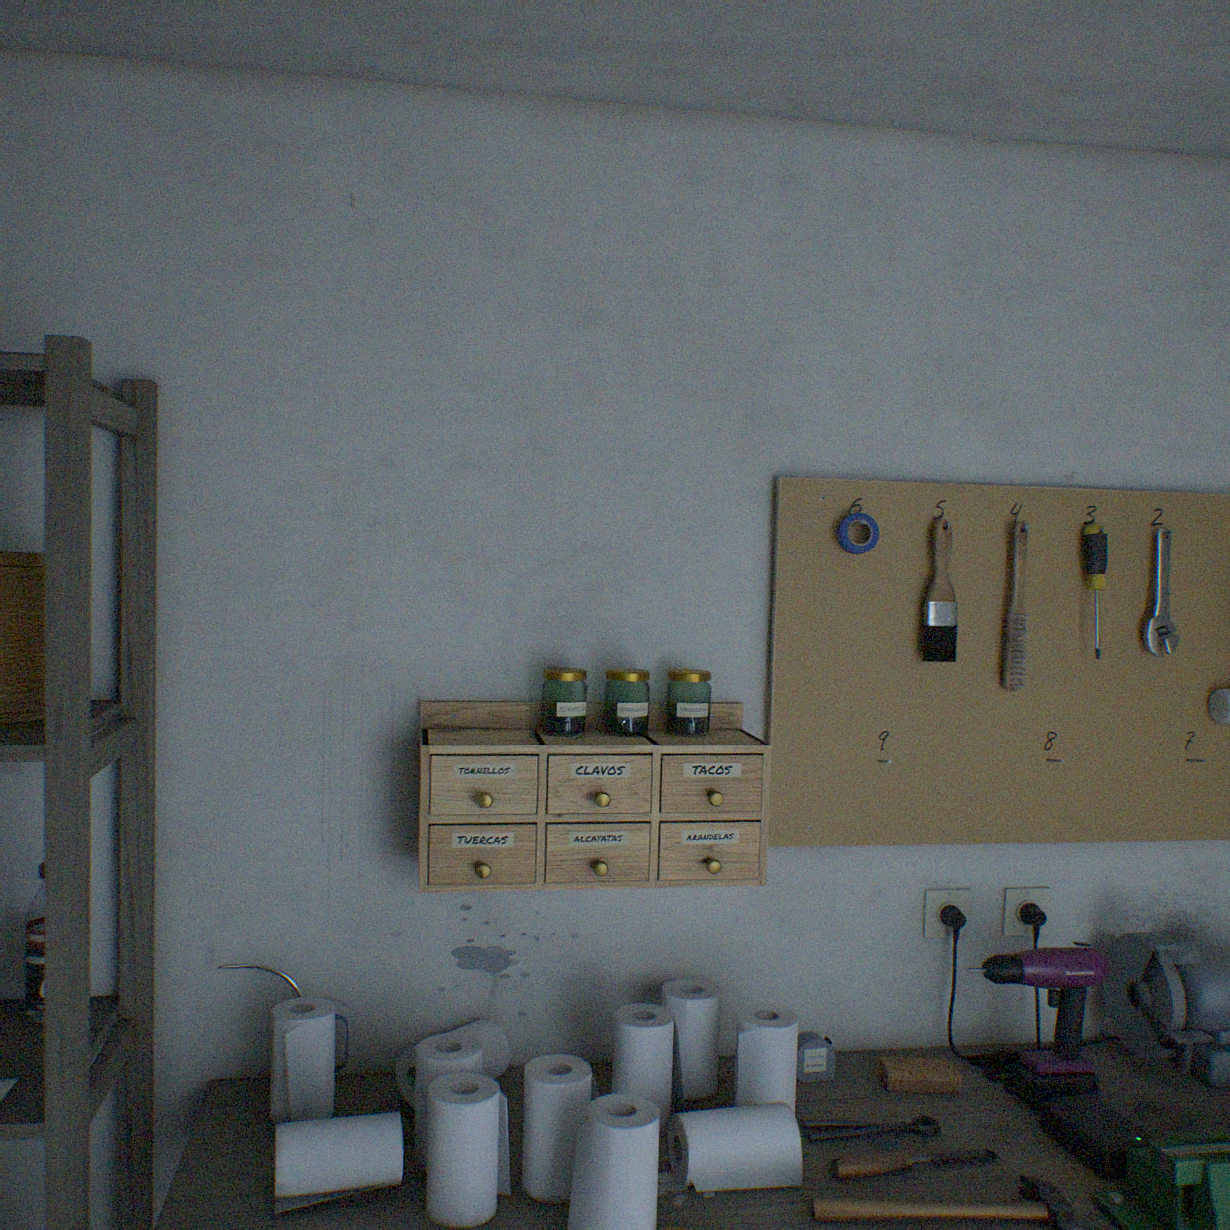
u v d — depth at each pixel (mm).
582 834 1686
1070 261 1941
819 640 1878
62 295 1692
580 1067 1510
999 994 1999
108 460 1715
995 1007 1999
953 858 1971
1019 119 1824
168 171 1705
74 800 1353
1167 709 1986
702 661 1879
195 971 1779
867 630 1890
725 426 1863
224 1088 1753
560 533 1830
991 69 1641
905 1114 1730
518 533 1819
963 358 1921
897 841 1920
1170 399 1986
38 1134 1370
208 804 1767
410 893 1825
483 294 1789
